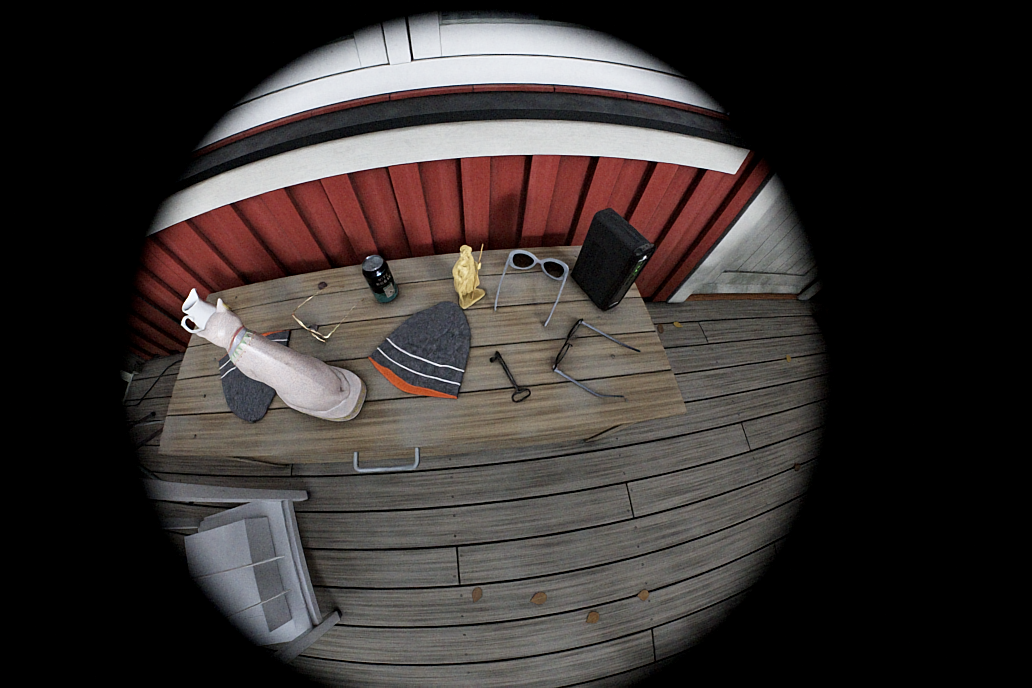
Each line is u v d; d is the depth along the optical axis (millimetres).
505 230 774
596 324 576
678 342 1076
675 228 759
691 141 501
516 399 509
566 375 516
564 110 425
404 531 808
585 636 658
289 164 494
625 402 501
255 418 492
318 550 777
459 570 759
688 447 891
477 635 674
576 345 555
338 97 427
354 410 485
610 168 584
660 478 852
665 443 902
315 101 423
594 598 707
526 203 672
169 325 888
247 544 568
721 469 848
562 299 605
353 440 481
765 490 799
